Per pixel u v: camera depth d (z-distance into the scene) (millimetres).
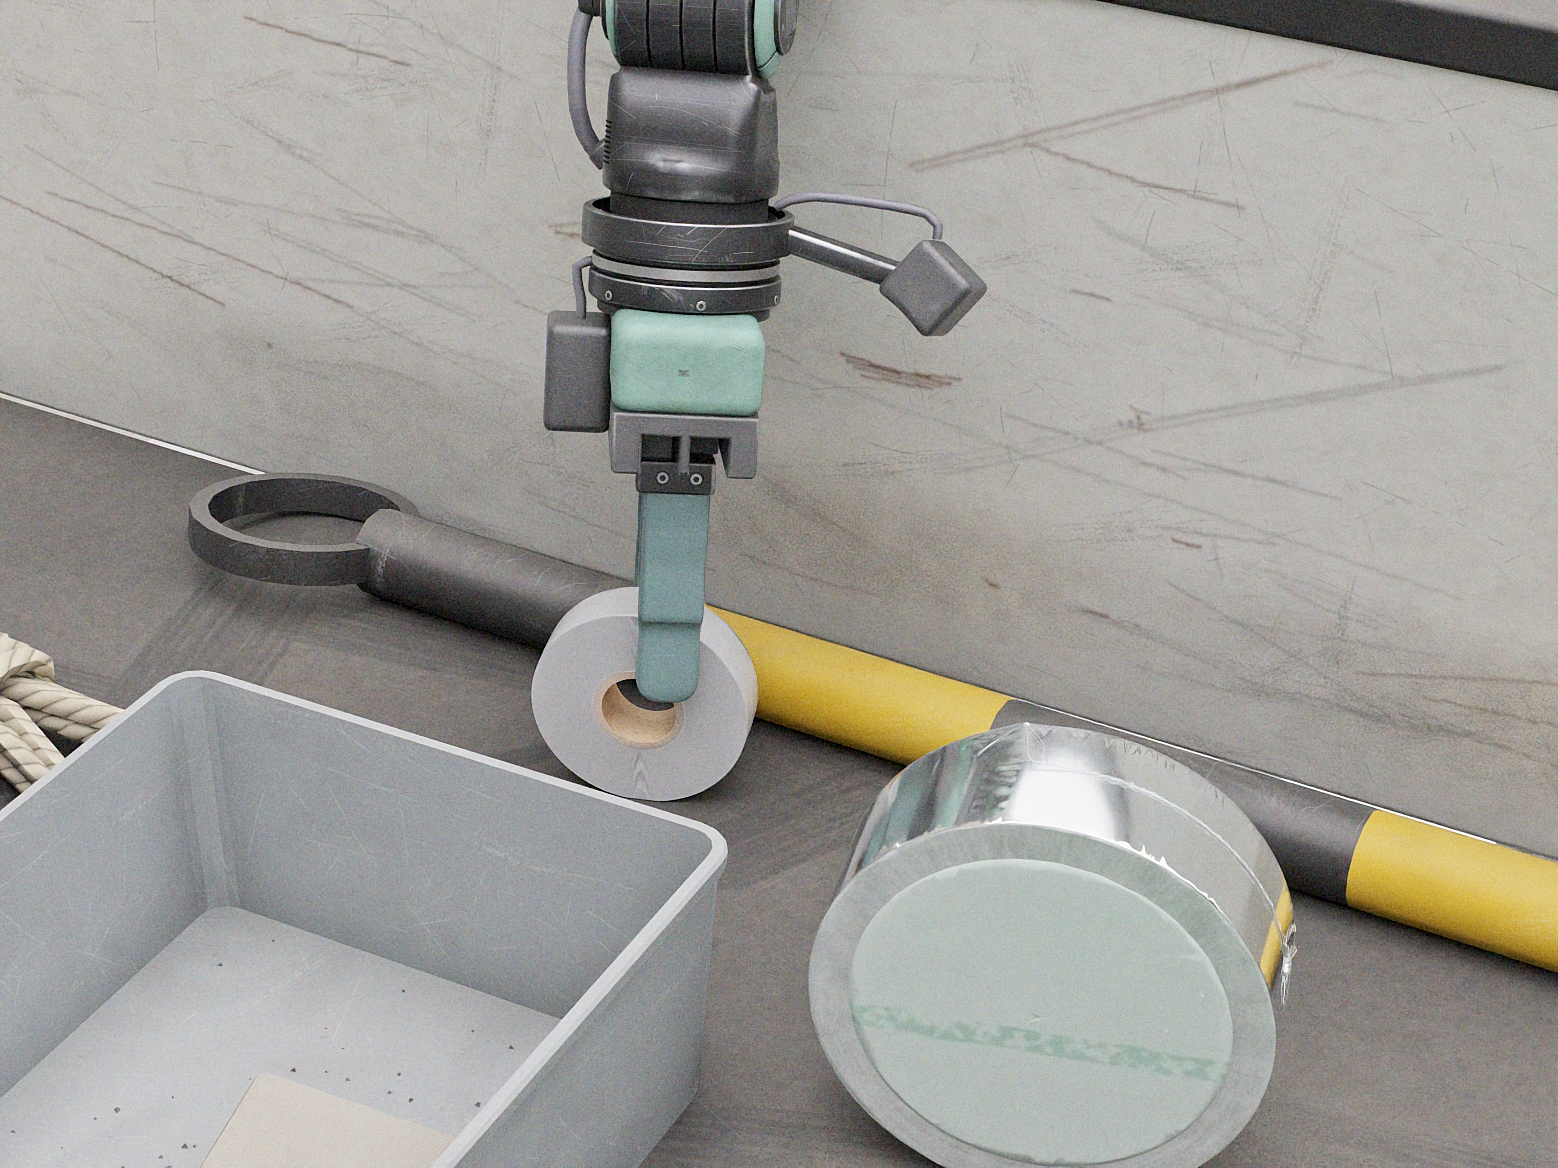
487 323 1163
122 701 1115
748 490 1137
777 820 1052
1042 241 1021
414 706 1112
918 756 1061
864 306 1071
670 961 876
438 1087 927
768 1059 944
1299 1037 953
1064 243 1017
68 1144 905
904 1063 878
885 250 1055
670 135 970
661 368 956
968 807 837
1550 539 977
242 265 1214
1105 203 1002
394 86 1131
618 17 963
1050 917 838
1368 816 997
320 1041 946
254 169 1187
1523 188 926
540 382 1164
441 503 1221
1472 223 940
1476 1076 936
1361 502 1007
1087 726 1042
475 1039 947
